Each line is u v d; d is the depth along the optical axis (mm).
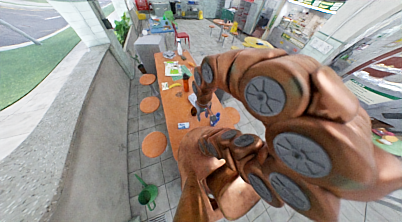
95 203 595
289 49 3655
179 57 1523
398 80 2727
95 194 625
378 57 2880
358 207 1043
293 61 77
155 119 1621
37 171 418
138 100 1815
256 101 106
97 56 1146
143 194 1008
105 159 865
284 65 71
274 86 81
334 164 53
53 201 372
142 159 1249
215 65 166
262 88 92
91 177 651
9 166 424
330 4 2076
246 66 114
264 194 140
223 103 1970
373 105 1943
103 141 917
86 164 651
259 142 200
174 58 1492
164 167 1226
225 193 276
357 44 2650
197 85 285
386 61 2808
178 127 824
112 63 1494
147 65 1890
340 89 57
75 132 589
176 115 904
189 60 1494
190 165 491
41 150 474
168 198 1034
